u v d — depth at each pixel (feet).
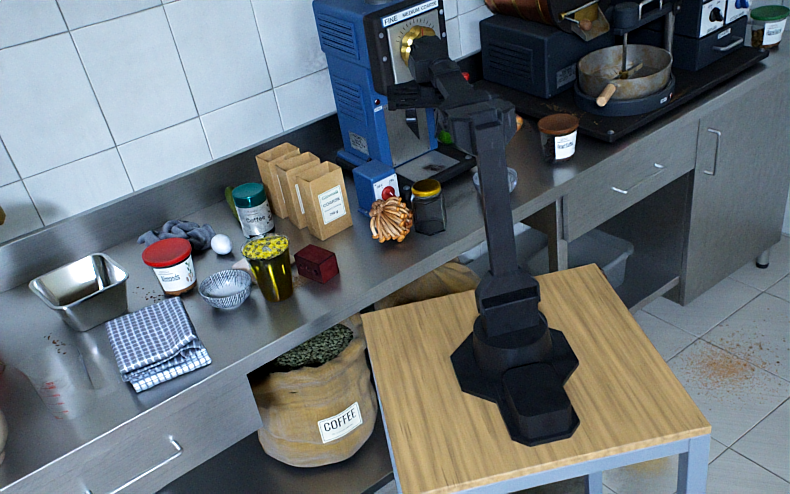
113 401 5.011
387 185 6.315
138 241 6.286
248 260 5.407
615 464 4.211
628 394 4.419
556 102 7.462
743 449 7.564
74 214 6.283
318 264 5.649
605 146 6.890
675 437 4.176
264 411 6.647
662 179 7.496
